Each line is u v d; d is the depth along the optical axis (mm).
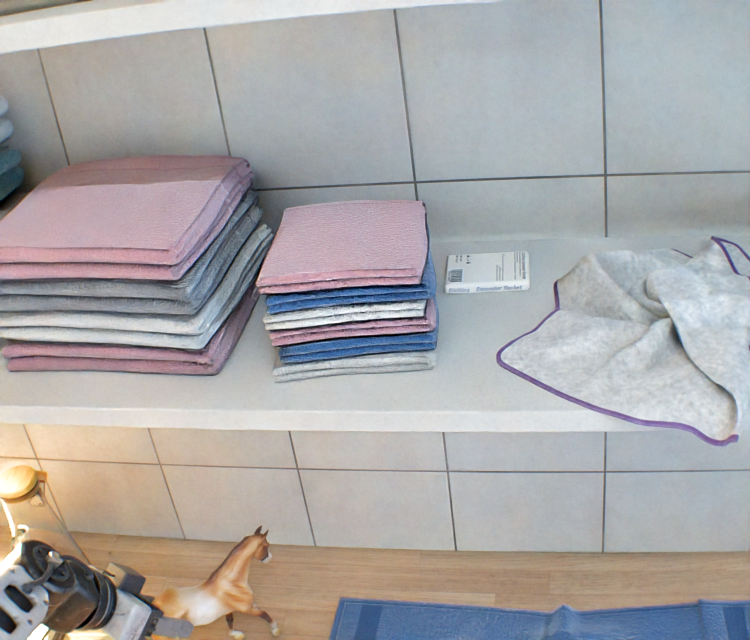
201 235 827
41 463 1333
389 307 800
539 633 1121
